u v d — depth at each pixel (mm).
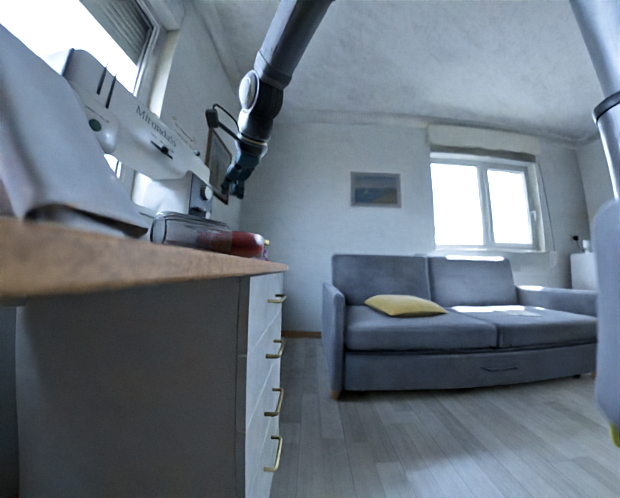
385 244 2010
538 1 873
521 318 1057
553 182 2036
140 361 303
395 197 2041
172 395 297
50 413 296
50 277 52
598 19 161
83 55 209
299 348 1660
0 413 357
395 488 532
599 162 1812
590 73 1198
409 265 1666
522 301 1549
